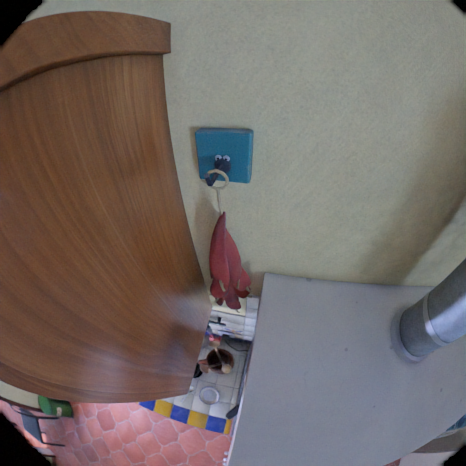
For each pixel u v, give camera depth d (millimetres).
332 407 205
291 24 110
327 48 123
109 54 77
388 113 154
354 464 93
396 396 187
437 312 190
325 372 258
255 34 126
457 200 189
